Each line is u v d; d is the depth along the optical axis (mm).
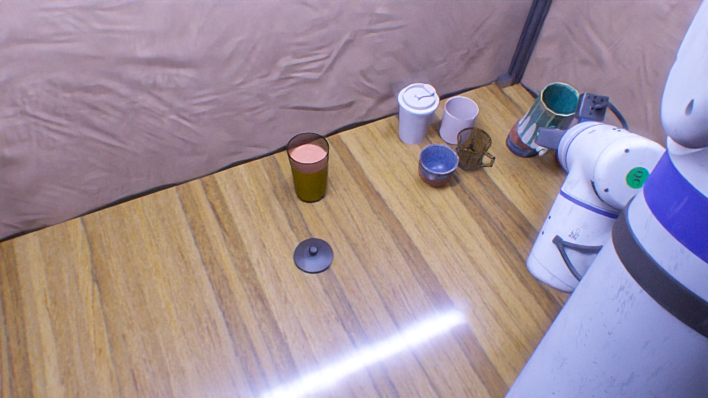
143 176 1080
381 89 1191
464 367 903
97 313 946
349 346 921
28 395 856
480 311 968
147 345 913
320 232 1065
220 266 1011
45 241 1035
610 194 659
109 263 1009
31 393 859
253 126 1100
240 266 1012
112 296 967
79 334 921
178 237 1049
